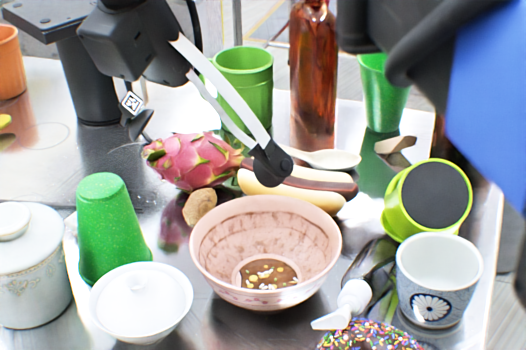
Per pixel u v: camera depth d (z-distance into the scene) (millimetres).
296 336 662
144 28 520
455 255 686
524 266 124
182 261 755
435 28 147
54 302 675
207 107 1038
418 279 705
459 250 680
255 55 980
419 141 947
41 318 672
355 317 680
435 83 170
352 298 624
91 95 968
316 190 793
